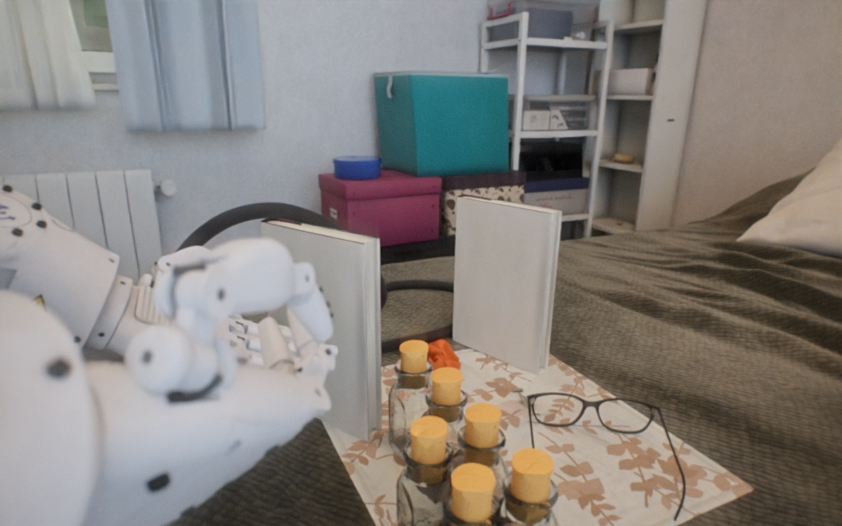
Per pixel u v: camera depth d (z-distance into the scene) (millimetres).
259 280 170
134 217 1753
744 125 1908
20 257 313
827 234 1202
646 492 490
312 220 591
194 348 145
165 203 1891
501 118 1905
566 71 2442
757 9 1821
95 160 1763
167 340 137
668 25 1916
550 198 2232
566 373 700
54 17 1525
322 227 548
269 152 2000
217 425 149
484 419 398
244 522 445
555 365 720
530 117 2111
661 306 893
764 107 1839
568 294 981
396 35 2090
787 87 1765
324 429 577
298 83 1978
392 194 1744
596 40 2214
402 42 2108
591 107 2298
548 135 2126
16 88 1518
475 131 1861
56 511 97
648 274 1101
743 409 623
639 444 558
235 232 2026
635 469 521
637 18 2238
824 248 1212
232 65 1700
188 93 1646
